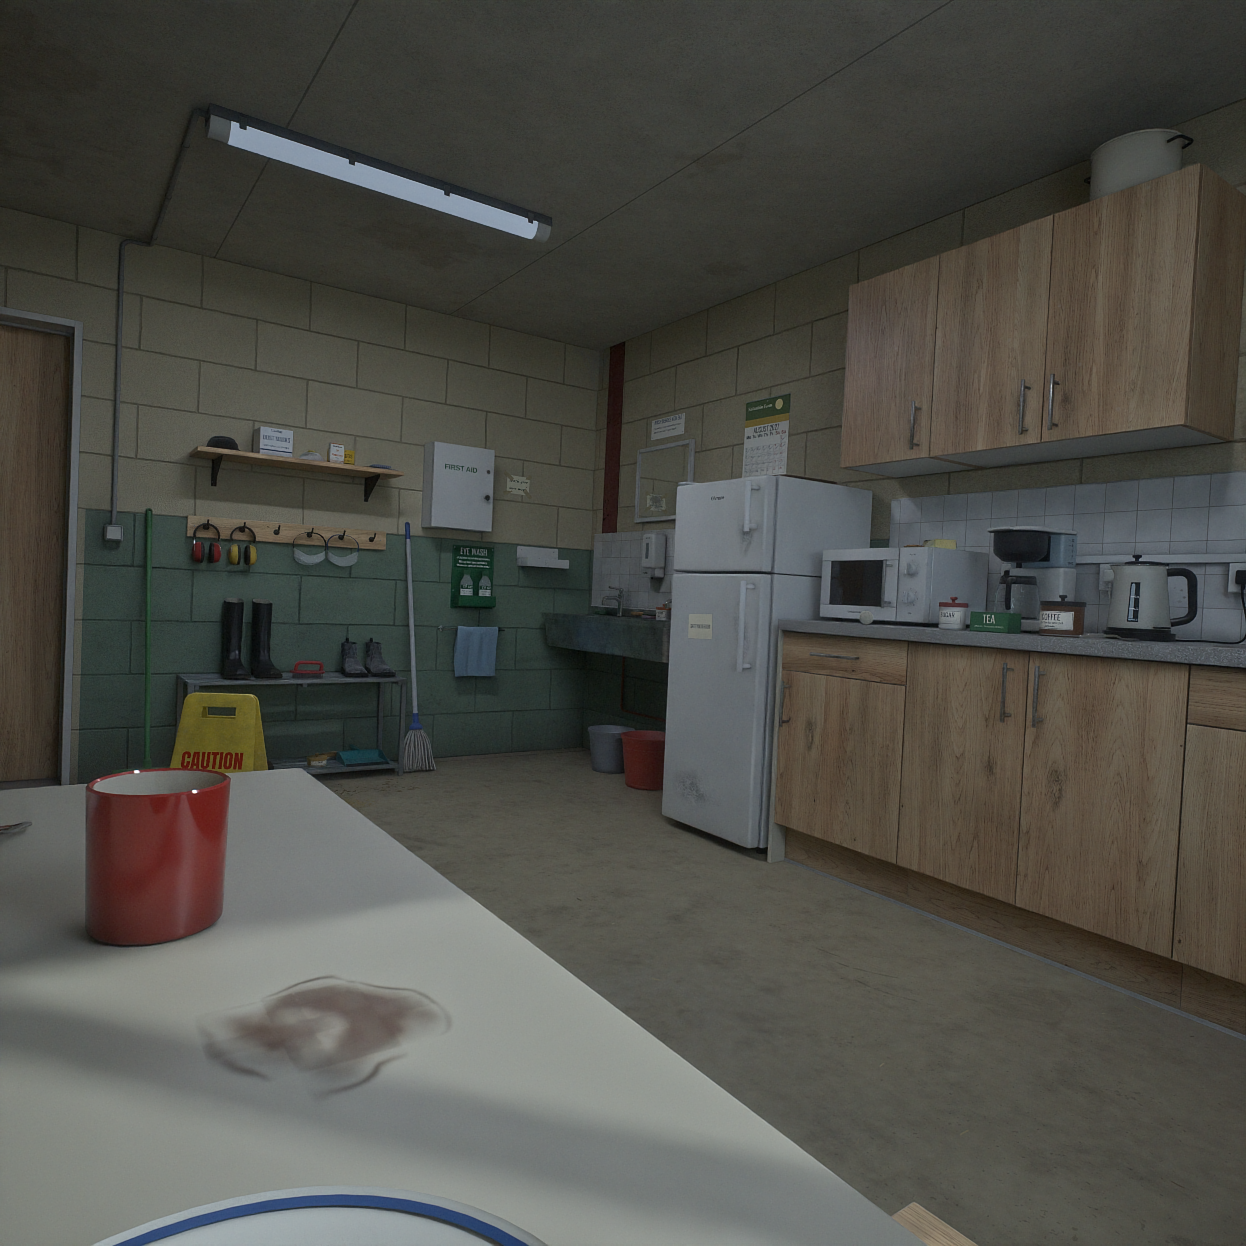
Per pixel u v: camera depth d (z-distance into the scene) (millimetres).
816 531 3304
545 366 5097
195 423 4043
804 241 3575
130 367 3881
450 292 4385
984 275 2781
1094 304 2486
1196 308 2290
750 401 4151
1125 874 2133
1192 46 2256
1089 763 2213
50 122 2901
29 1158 324
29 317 3660
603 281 4134
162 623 4002
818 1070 1760
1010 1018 2025
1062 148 2775
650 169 3033
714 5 2183
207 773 580
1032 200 2989
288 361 4268
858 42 2301
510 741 5078
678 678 3548
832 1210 316
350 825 791
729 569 3303
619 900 2692
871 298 3161
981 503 3114
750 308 4177
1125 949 2190
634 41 2339
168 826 512
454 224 3565
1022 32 2232
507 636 5035
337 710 4486
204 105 2753
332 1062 397
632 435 4990
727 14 2215
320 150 2934
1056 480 2894
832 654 2888
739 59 2396
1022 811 2359
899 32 2253
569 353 5187
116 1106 358
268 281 4197
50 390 3844
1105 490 2751
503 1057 409
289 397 4278
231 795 881
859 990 2136
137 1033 416
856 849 2832
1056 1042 1921
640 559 4878
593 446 5315
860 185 3079
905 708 2686
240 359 4142
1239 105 2474
